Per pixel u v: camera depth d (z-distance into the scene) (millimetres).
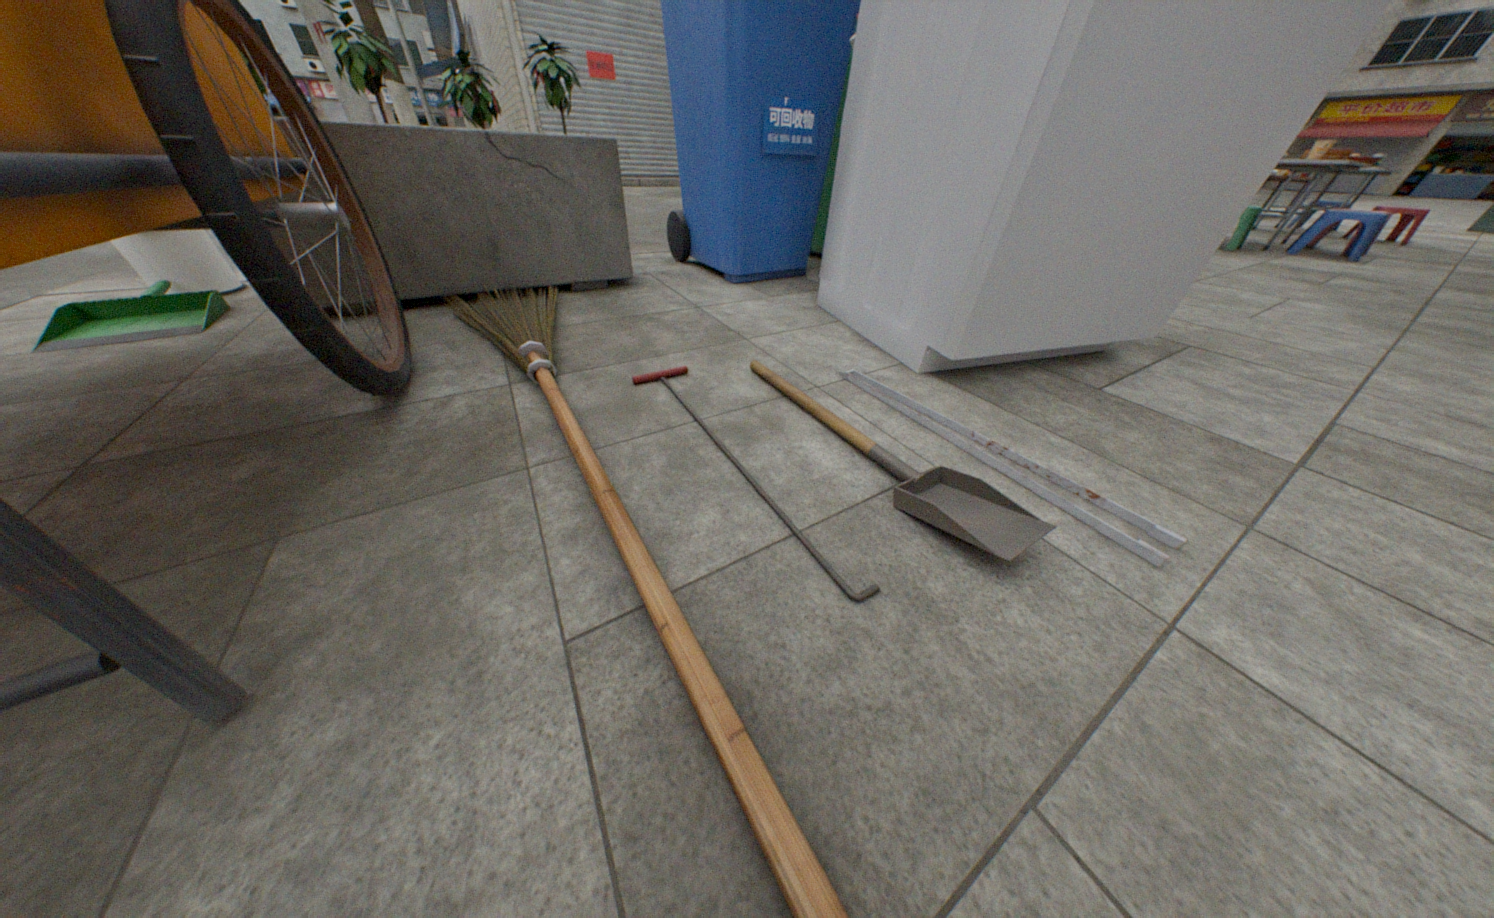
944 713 332
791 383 815
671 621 355
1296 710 345
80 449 568
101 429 608
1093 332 851
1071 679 358
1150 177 660
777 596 416
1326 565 477
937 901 247
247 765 289
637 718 322
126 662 259
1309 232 2436
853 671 357
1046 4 533
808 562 453
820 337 1034
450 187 998
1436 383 931
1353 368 989
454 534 468
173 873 245
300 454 577
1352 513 552
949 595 424
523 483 543
